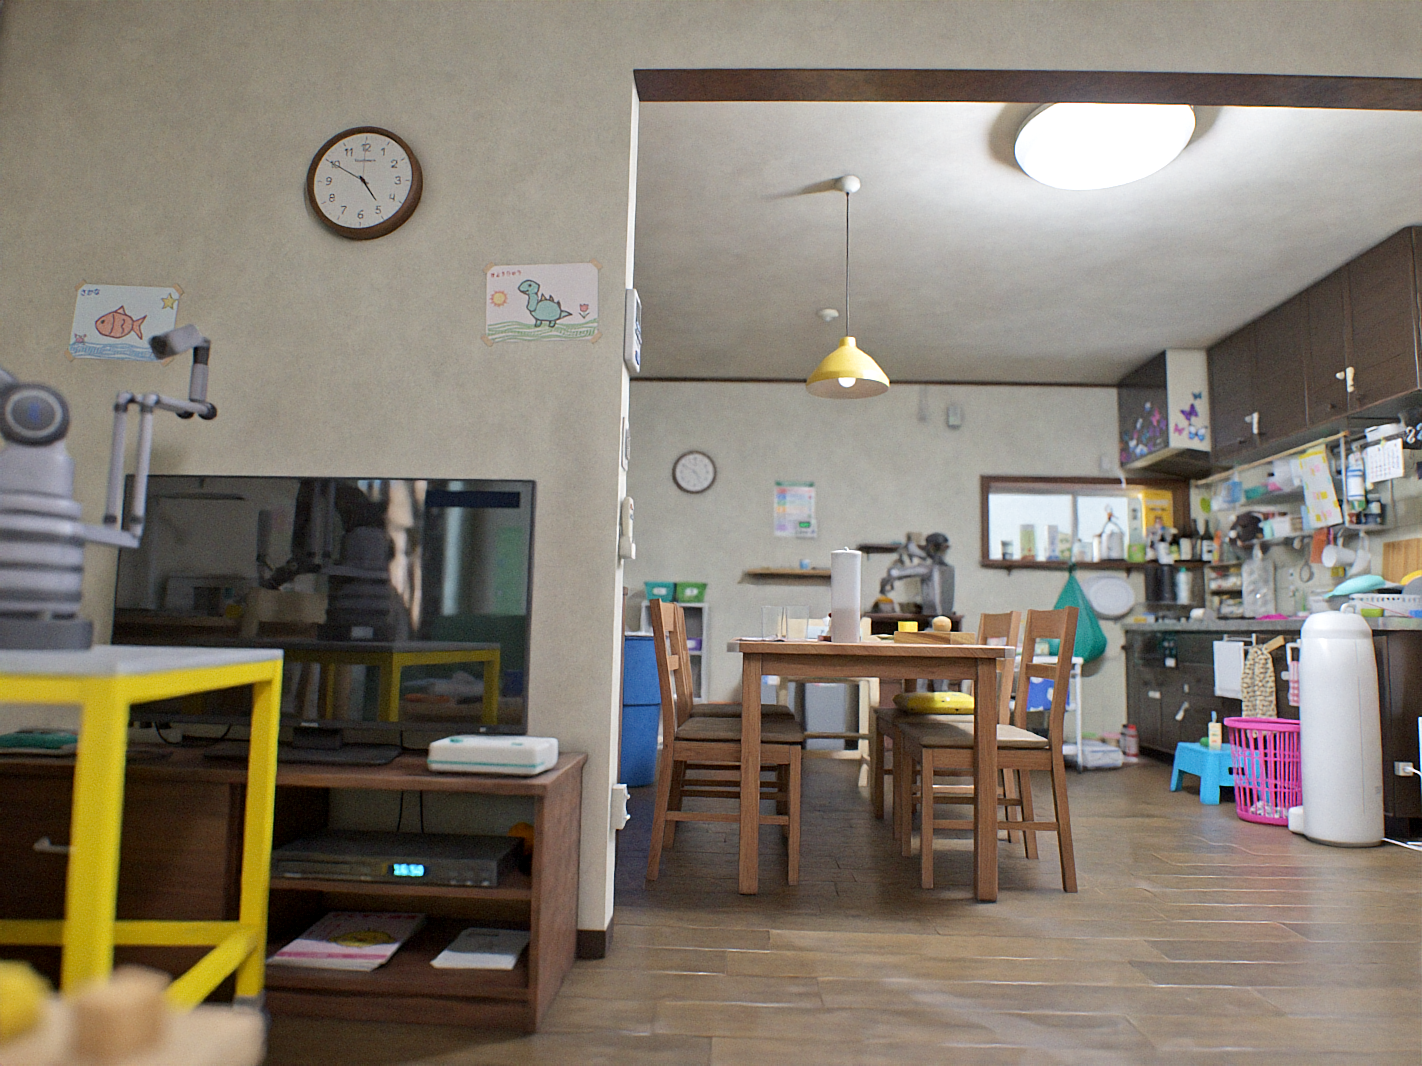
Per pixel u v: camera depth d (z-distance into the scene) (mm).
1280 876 2776
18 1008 567
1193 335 4984
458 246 2202
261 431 2172
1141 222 3639
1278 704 4082
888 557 5933
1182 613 5819
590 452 2134
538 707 2075
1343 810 3175
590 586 2100
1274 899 2527
